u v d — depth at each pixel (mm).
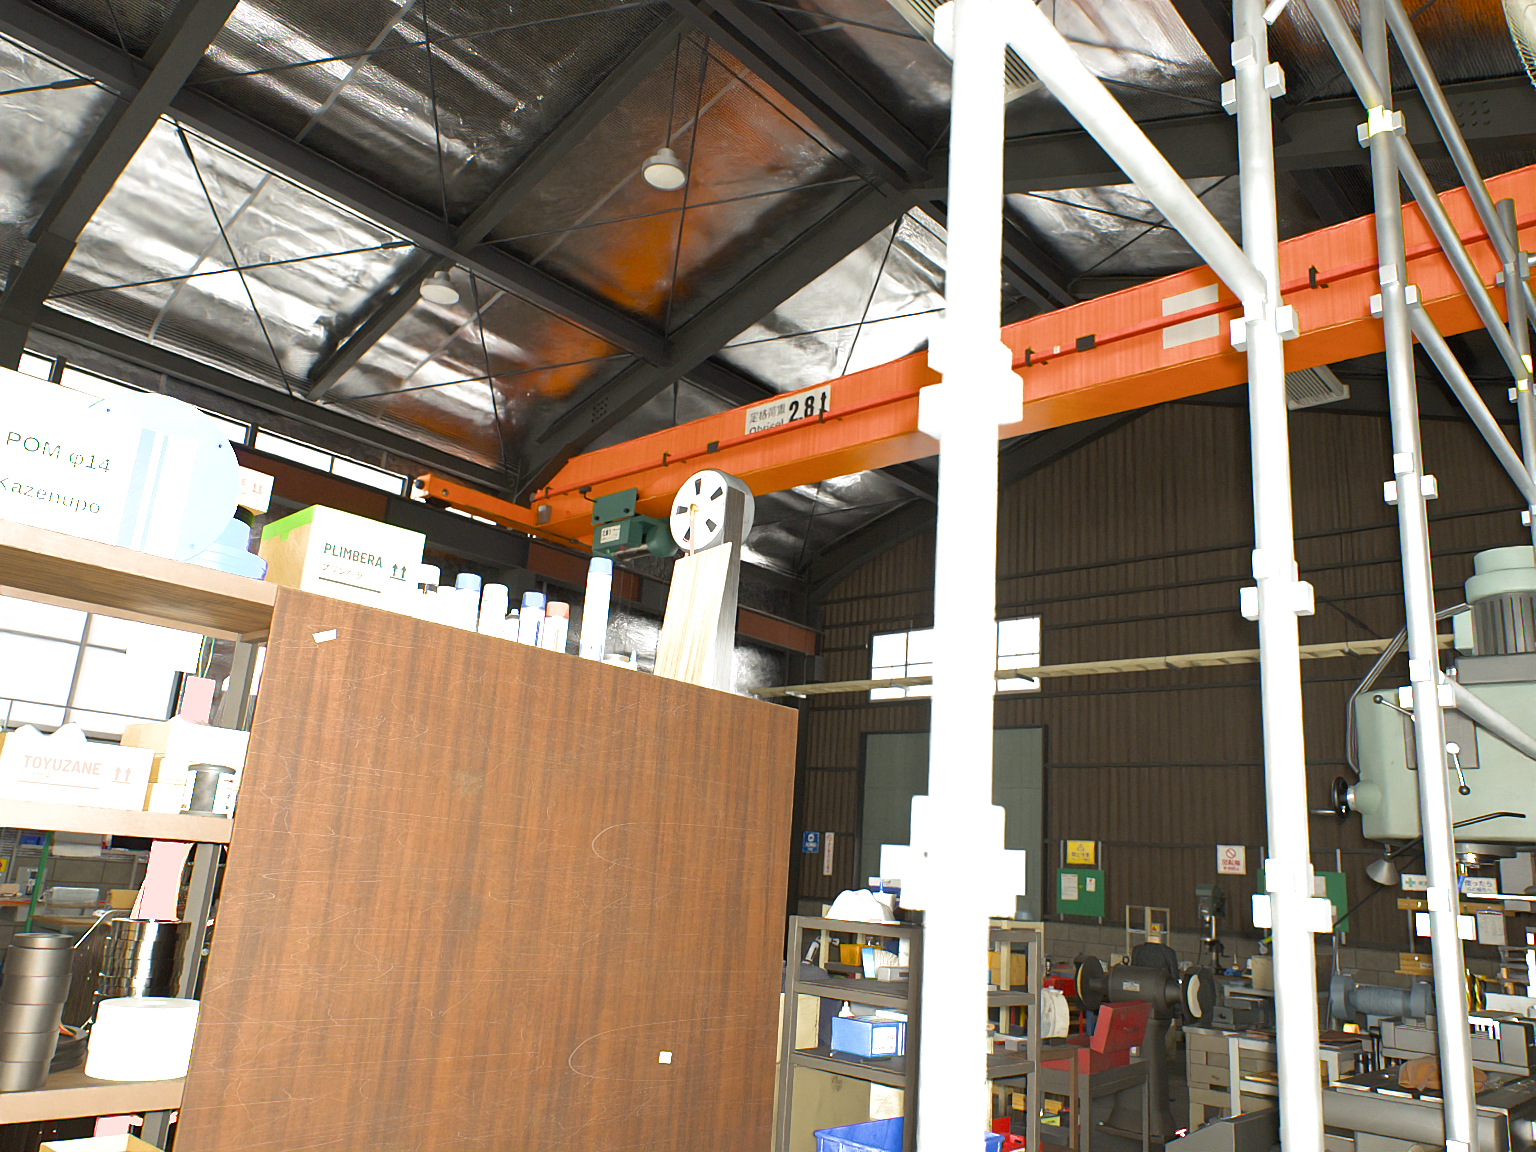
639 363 13156
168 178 9918
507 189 10499
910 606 17200
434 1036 2498
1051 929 14362
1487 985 11188
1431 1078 3140
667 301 12320
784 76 9753
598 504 13144
